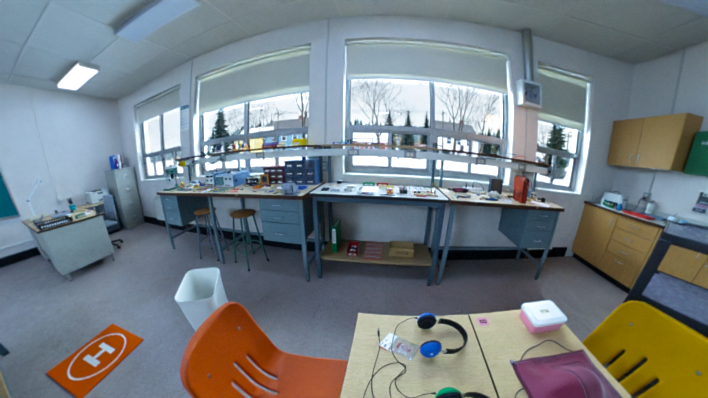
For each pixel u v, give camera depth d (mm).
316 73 2042
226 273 2023
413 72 1962
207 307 978
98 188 2469
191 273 1206
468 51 1741
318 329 1425
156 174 3074
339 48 1916
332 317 1563
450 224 1746
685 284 493
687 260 693
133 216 2963
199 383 358
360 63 2019
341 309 1662
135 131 2699
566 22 1072
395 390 422
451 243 2368
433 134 2172
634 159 1248
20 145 1241
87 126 2108
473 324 628
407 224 2388
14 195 1226
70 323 822
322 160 2328
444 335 603
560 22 1102
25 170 1329
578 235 1949
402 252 2105
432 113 2104
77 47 1031
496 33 1540
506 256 2277
